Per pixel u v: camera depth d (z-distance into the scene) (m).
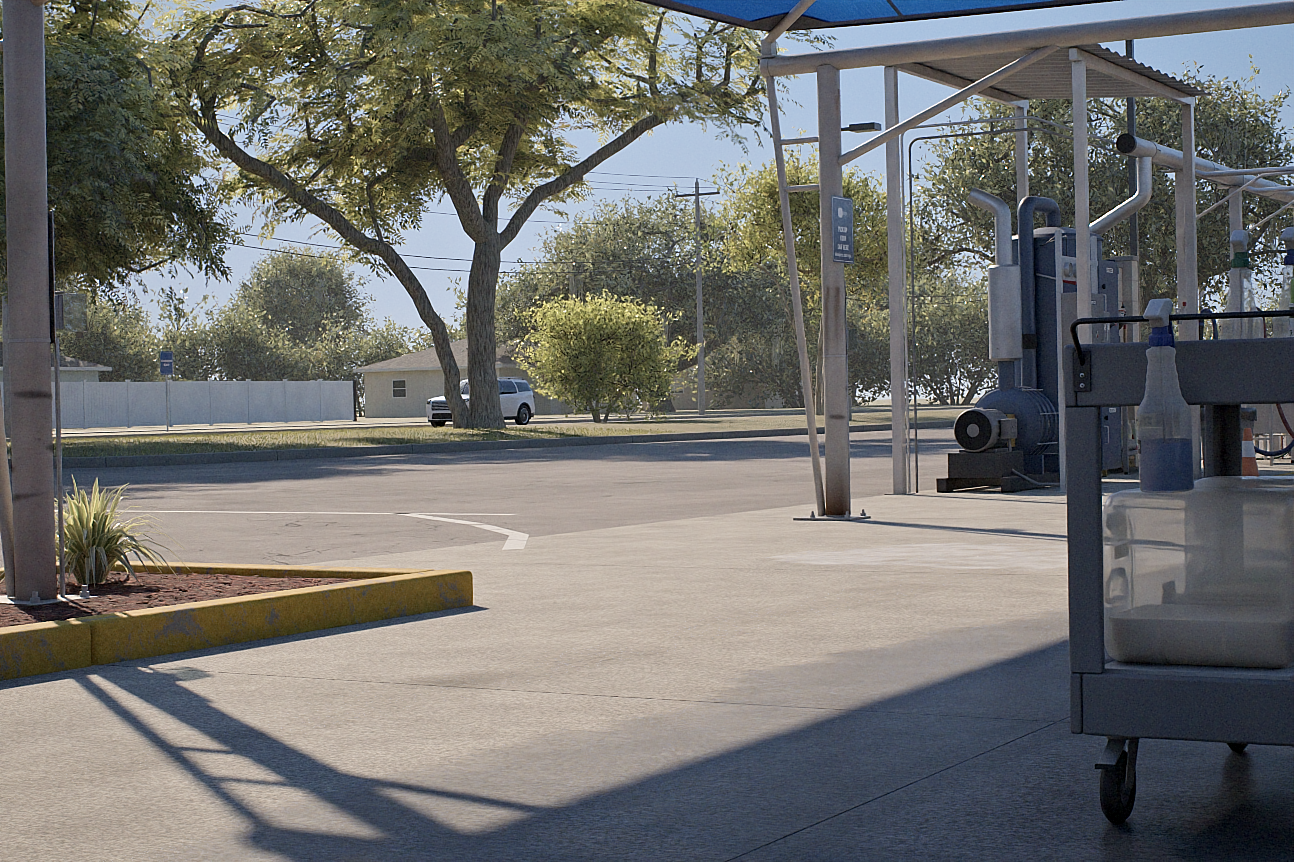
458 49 38.260
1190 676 3.437
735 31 41.469
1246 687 3.380
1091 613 3.508
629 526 12.584
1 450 7.313
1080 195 15.162
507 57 38.074
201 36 39.477
